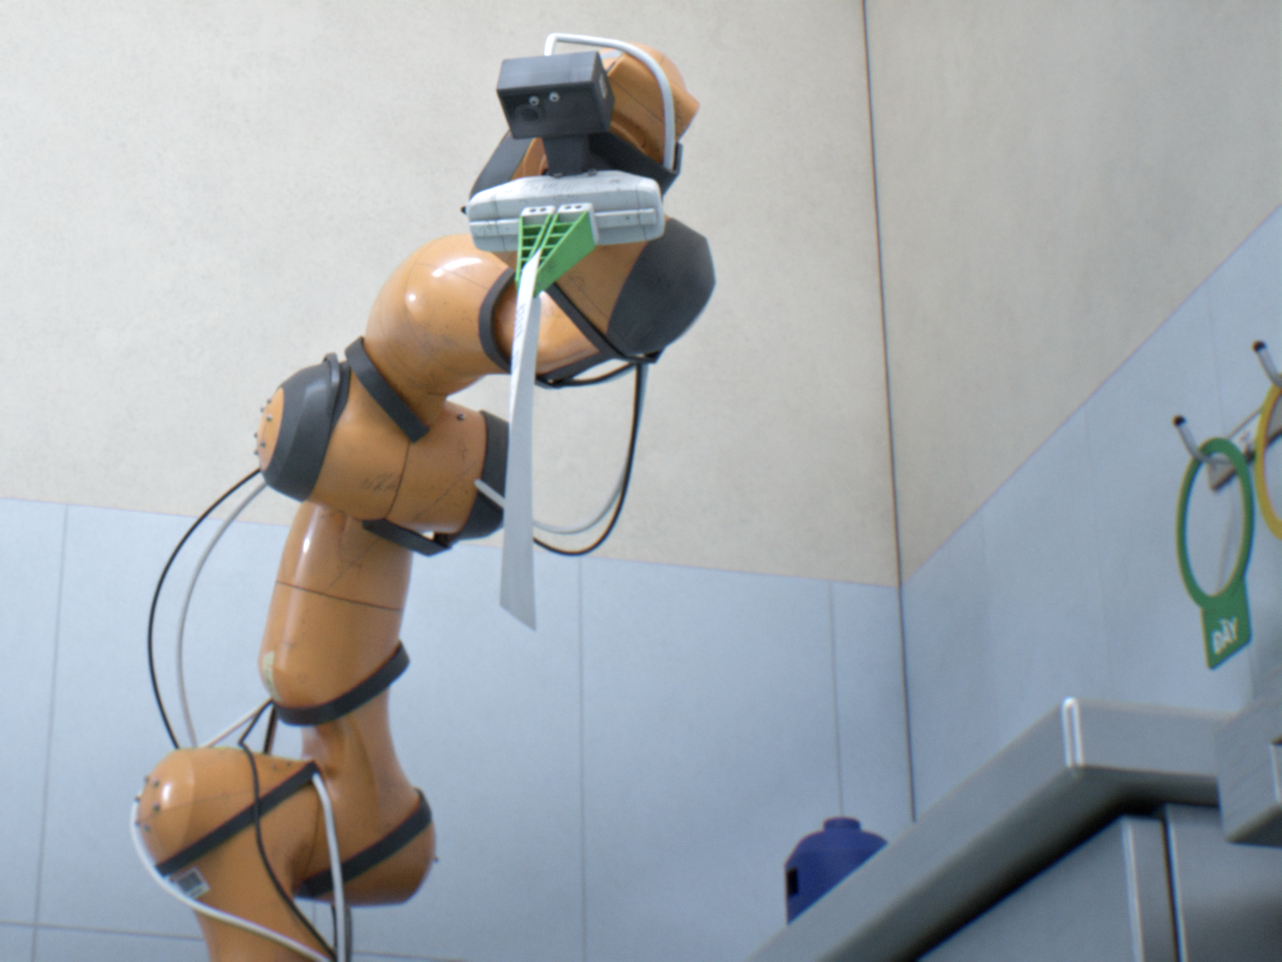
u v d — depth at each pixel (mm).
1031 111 2989
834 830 2753
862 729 3107
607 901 2986
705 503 3199
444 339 2470
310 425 2572
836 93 3458
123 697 3009
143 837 2635
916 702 3102
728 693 3104
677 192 3368
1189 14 2663
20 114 3293
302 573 2659
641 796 3040
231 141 3316
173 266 3236
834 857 2728
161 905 2920
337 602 2643
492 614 3106
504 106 2131
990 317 3031
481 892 2971
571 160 2140
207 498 3120
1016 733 2845
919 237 3254
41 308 3191
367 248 3280
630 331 2275
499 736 3047
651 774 3052
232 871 2593
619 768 3050
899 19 3396
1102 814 1347
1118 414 2707
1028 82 3006
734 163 3396
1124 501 2674
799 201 3386
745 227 3360
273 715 2734
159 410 3157
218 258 3248
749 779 3065
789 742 3089
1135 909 1305
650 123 2163
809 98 3450
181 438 3146
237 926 2562
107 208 3256
